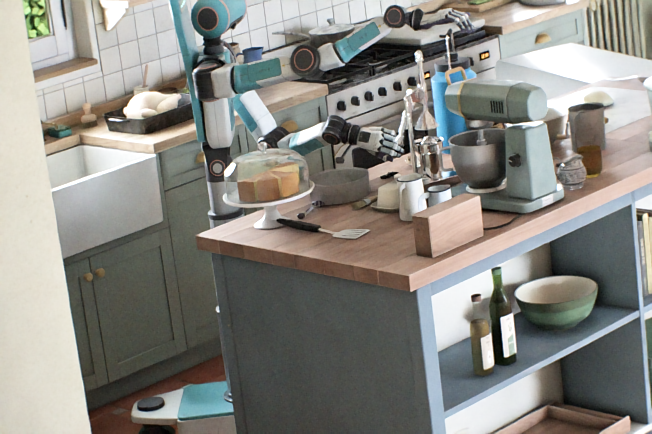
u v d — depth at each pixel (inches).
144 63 318.95
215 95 243.08
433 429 214.52
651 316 266.25
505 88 224.63
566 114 252.78
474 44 336.91
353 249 221.22
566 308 233.79
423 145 239.98
